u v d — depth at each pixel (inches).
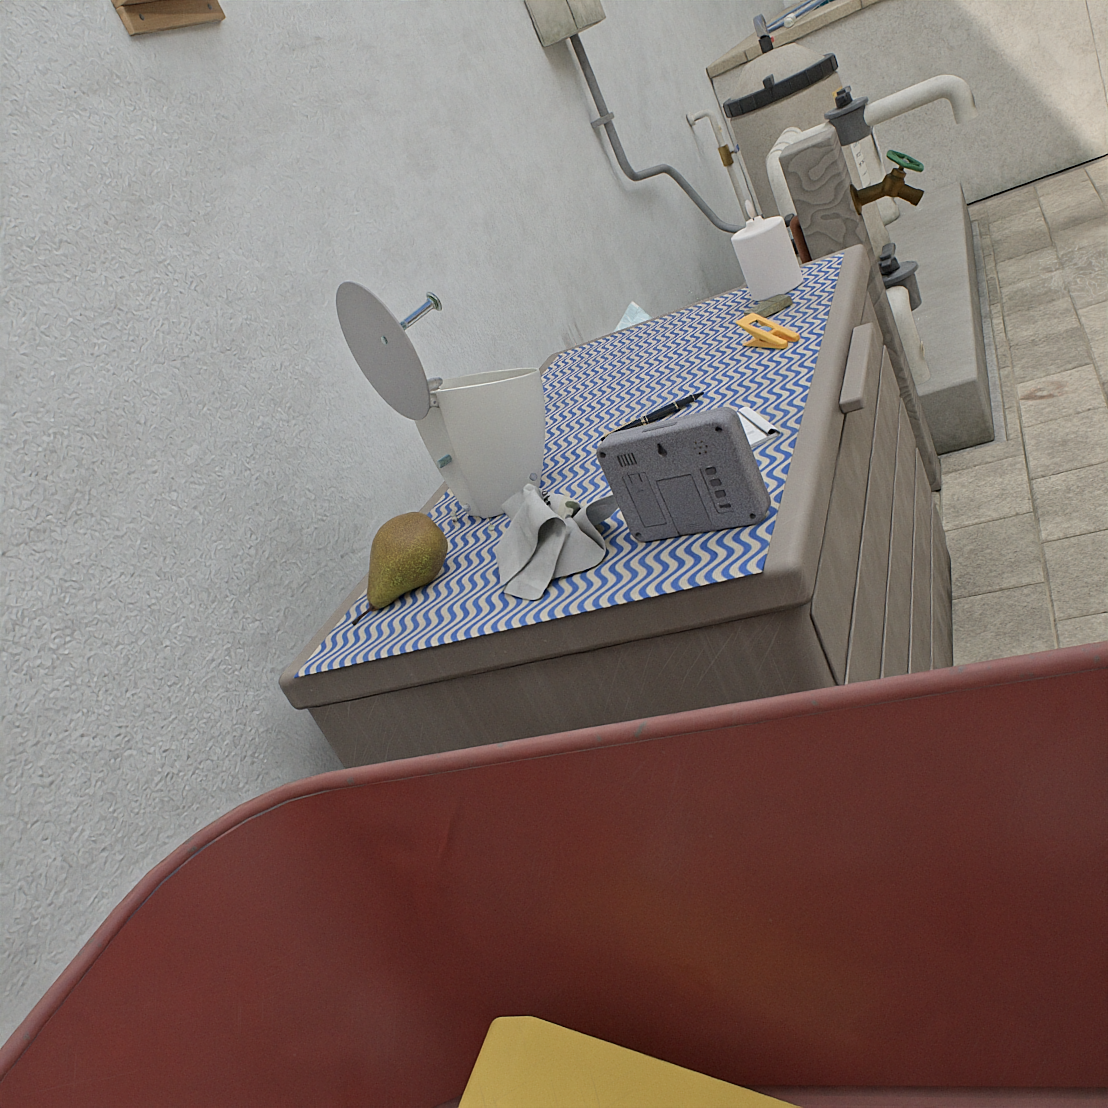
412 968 26.90
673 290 109.23
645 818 22.76
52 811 35.39
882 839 20.81
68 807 35.94
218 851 26.28
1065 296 100.30
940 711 19.48
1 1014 32.41
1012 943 20.53
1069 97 133.97
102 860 36.63
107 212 43.44
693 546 35.67
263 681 45.32
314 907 26.79
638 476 36.05
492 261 73.75
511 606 37.78
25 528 36.86
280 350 51.25
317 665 40.77
